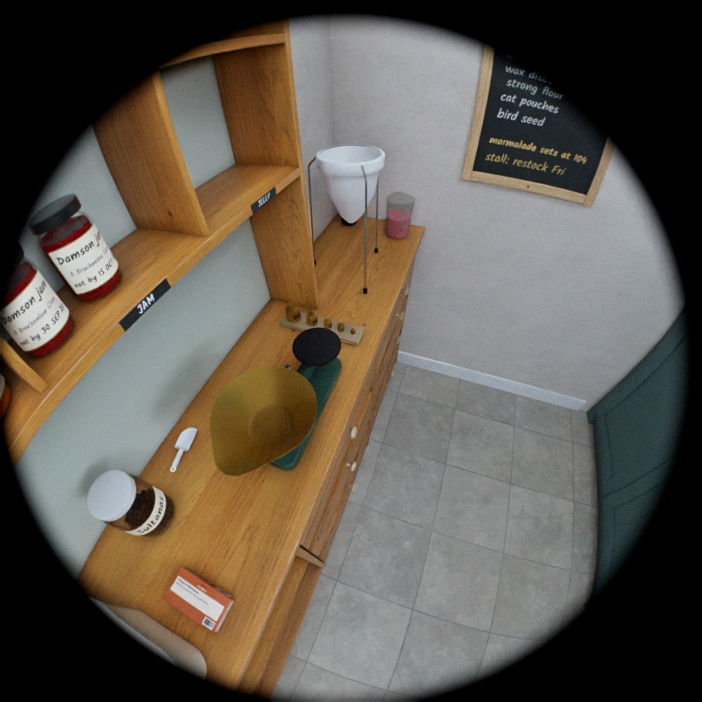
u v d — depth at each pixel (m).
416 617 1.106
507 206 1.033
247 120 0.553
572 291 1.169
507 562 1.210
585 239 1.001
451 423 1.639
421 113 0.908
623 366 1.323
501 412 1.669
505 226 1.089
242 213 0.478
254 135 0.573
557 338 1.366
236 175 0.584
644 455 1.054
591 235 0.982
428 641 1.047
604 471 1.293
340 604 1.147
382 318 0.881
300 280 0.845
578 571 1.148
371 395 1.144
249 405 0.565
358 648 1.044
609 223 0.923
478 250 1.203
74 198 0.281
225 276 0.722
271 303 0.936
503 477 1.445
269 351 0.814
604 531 1.137
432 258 1.308
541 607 1.079
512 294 1.292
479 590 1.151
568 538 1.244
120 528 0.462
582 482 1.398
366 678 0.971
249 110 0.536
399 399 1.743
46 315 0.274
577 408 1.633
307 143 0.906
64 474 0.438
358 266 1.042
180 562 0.507
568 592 1.100
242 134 0.579
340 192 0.771
